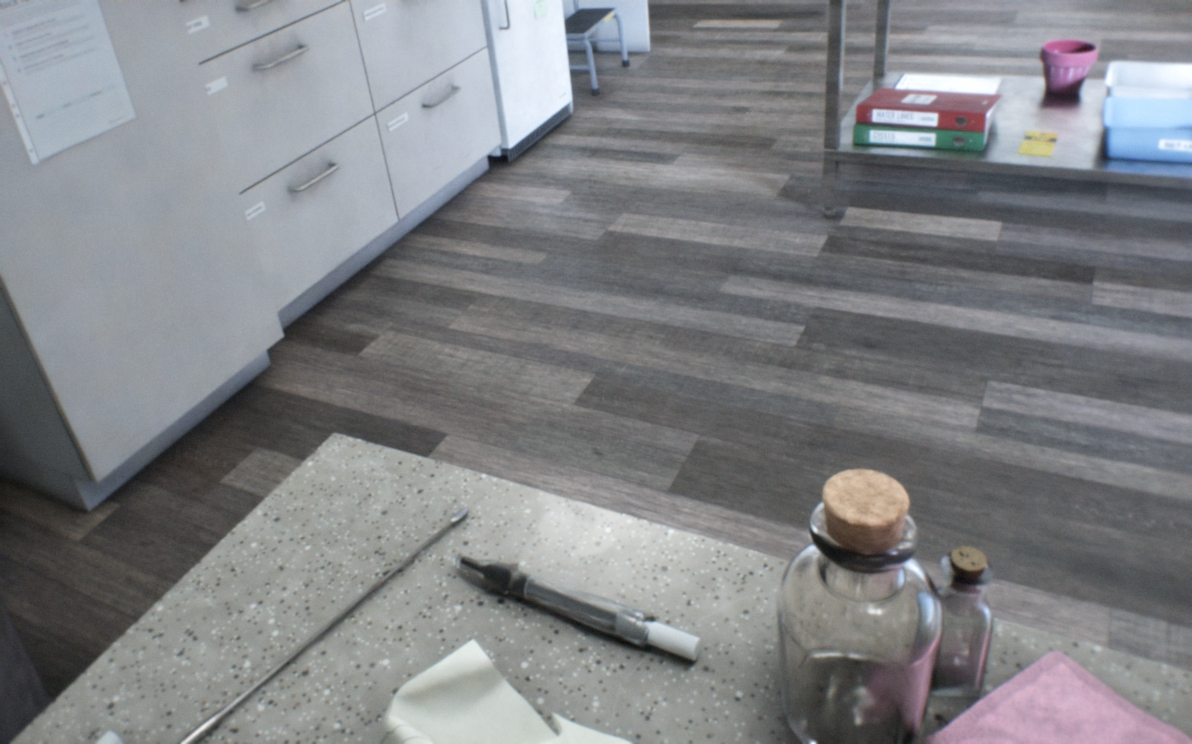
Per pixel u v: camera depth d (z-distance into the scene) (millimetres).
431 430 2037
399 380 2217
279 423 2131
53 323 1729
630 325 2294
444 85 2838
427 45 2737
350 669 411
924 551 1587
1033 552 1556
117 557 1823
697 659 393
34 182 1656
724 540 1663
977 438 1805
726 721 367
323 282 2600
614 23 4183
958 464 1752
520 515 478
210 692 409
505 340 2307
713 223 2698
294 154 2332
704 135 3268
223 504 1917
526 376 2164
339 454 539
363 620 433
